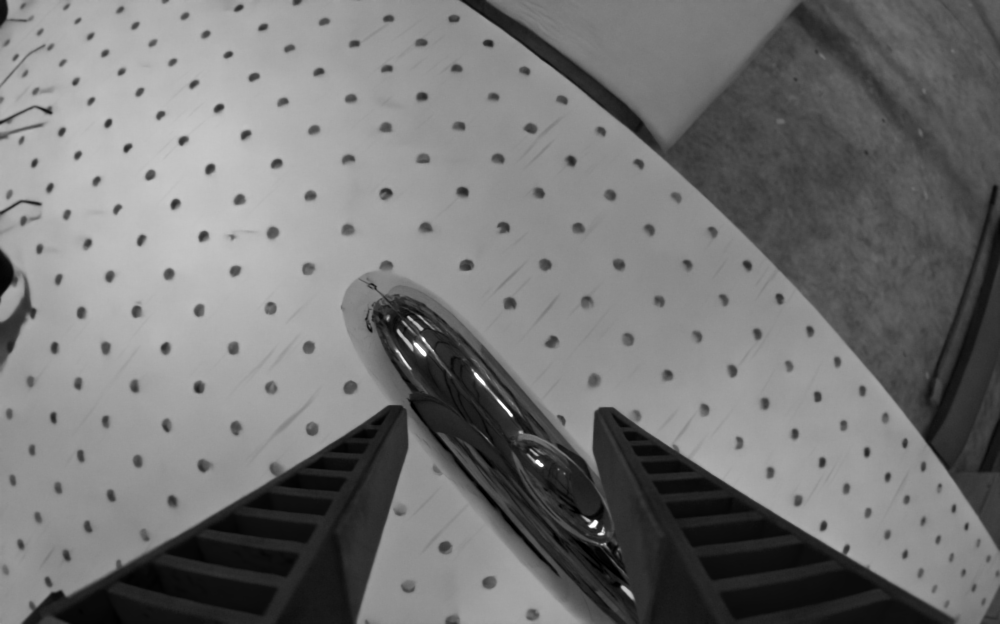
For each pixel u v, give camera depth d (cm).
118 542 42.8
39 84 50.4
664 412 52.1
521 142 55.7
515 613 46.7
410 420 15.7
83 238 48.0
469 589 46.7
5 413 43.0
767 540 7.6
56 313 46.1
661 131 64.1
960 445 138.8
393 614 45.4
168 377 46.9
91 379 45.5
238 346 49.5
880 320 151.7
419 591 46.1
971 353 146.1
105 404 45.3
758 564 7.4
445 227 53.0
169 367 47.1
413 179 53.5
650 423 51.7
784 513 51.6
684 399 52.6
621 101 64.0
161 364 47.0
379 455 11.6
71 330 46.1
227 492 45.6
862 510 52.7
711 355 53.8
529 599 47.1
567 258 53.9
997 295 153.4
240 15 55.1
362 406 48.8
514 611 46.7
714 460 51.8
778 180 155.7
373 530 10.6
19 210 47.3
